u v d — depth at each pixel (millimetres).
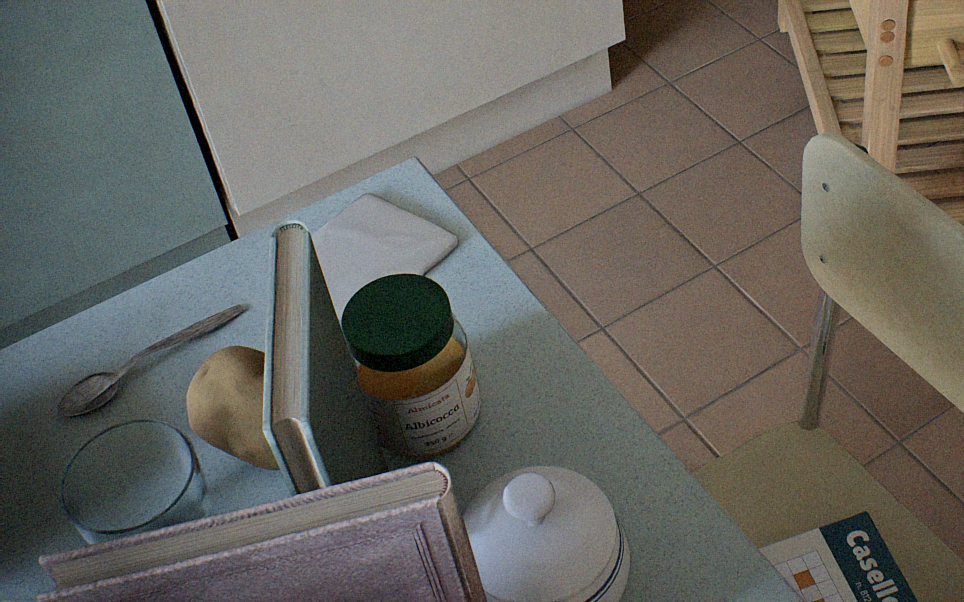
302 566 494
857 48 2173
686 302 1906
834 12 2244
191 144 1813
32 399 847
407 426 763
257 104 1805
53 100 1656
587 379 833
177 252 1977
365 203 961
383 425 768
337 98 1879
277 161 1876
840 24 2217
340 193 983
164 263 1973
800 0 2277
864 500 1111
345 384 681
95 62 1663
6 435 825
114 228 1811
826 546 1077
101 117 1709
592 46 2115
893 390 1758
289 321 610
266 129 1836
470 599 542
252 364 792
